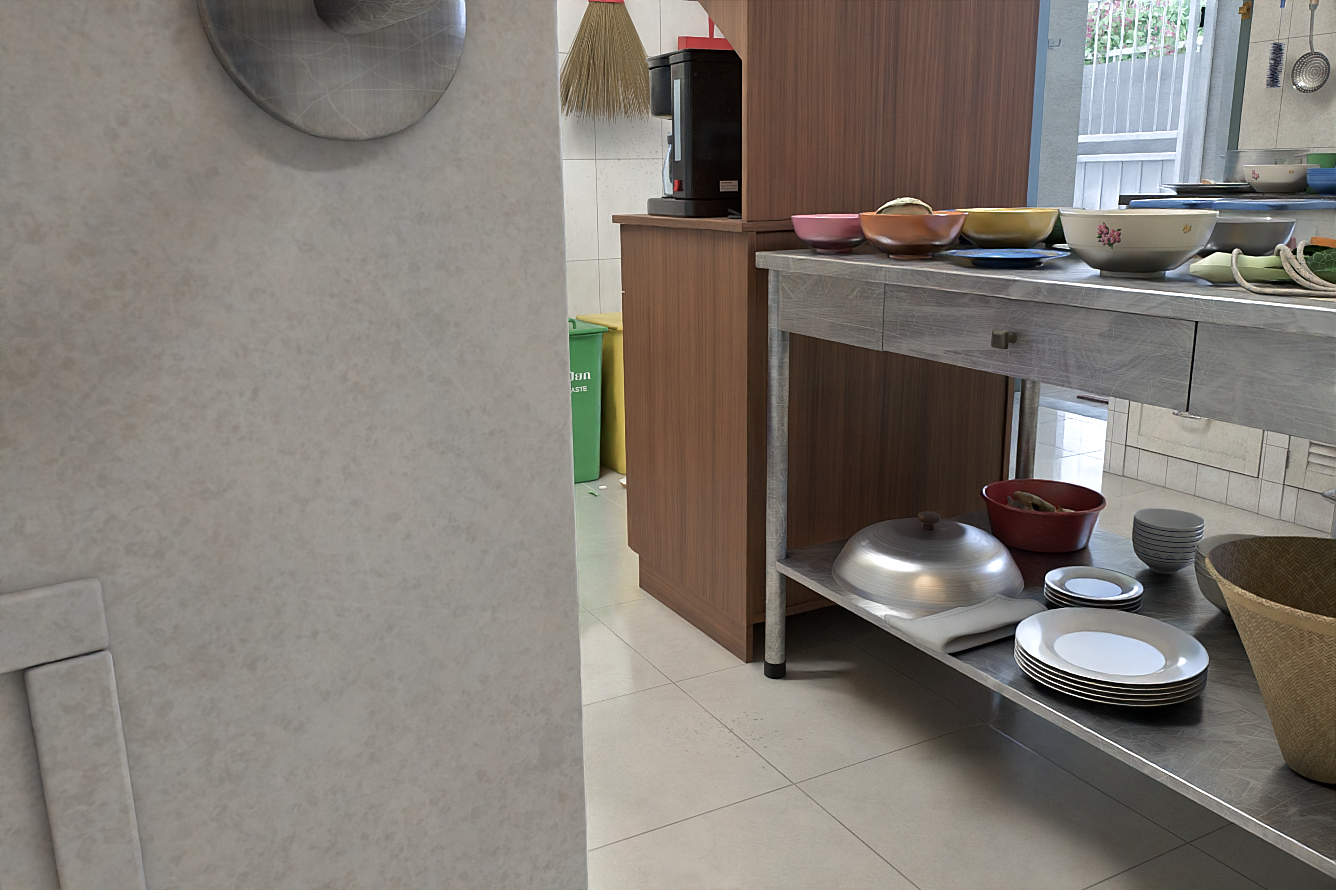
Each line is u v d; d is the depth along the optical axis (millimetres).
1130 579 1753
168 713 266
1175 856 1490
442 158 280
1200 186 3054
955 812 1600
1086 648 1504
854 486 2143
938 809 1608
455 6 267
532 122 293
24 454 237
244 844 284
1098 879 1444
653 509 2378
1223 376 1133
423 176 278
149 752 265
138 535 254
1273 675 1199
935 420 2210
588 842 1540
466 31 278
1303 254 1180
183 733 269
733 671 2065
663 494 2325
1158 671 1425
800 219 1785
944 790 1657
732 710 1915
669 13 3574
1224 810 1198
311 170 261
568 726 339
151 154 240
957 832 1551
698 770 1723
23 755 248
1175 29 7695
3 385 232
